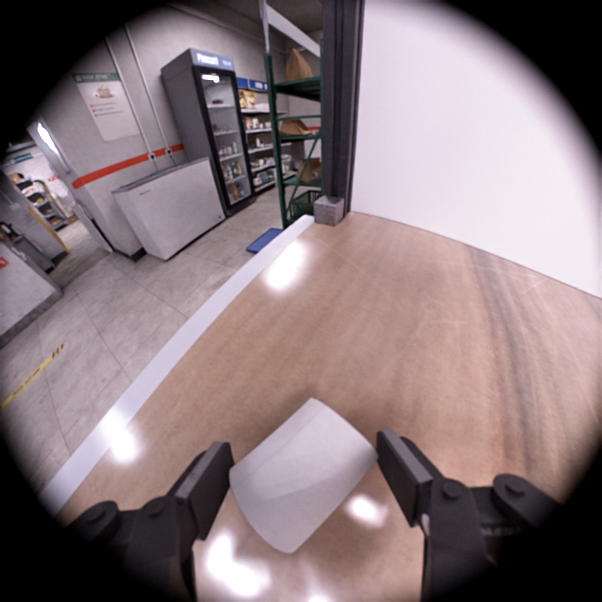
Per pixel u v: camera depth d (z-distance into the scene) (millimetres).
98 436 95
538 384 102
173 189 1526
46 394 796
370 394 121
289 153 3788
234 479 60
